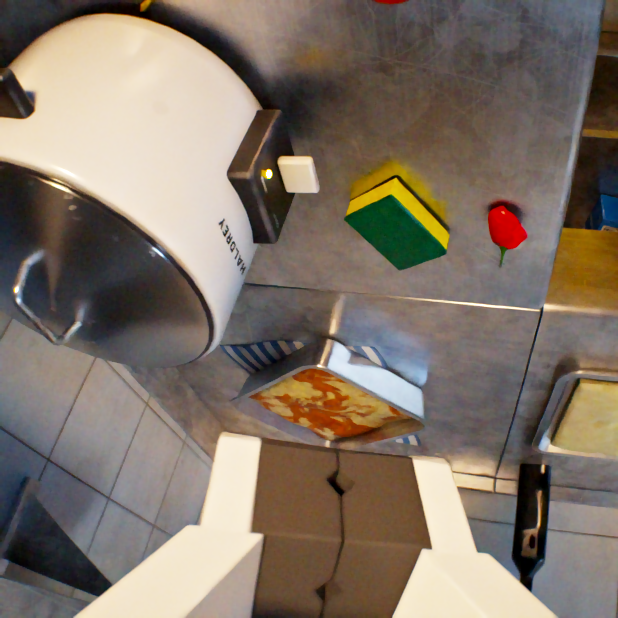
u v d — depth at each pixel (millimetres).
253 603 58
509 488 1217
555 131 474
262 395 1045
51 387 814
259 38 471
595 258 738
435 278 695
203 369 1116
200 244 421
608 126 1188
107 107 390
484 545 1172
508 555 1148
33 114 370
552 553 1130
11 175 358
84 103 385
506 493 1213
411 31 432
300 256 726
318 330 873
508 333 754
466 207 582
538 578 1106
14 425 742
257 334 934
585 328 701
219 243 444
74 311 489
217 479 58
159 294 438
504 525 1188
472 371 863
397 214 571
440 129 508
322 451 66
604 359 747
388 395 891
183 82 436
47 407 807
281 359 969
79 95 387
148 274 417
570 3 375
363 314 804
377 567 56
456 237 624
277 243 715
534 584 1101
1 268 457
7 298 511
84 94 389
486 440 1073
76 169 358
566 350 753
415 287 721
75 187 364
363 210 582
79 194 363
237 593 52
